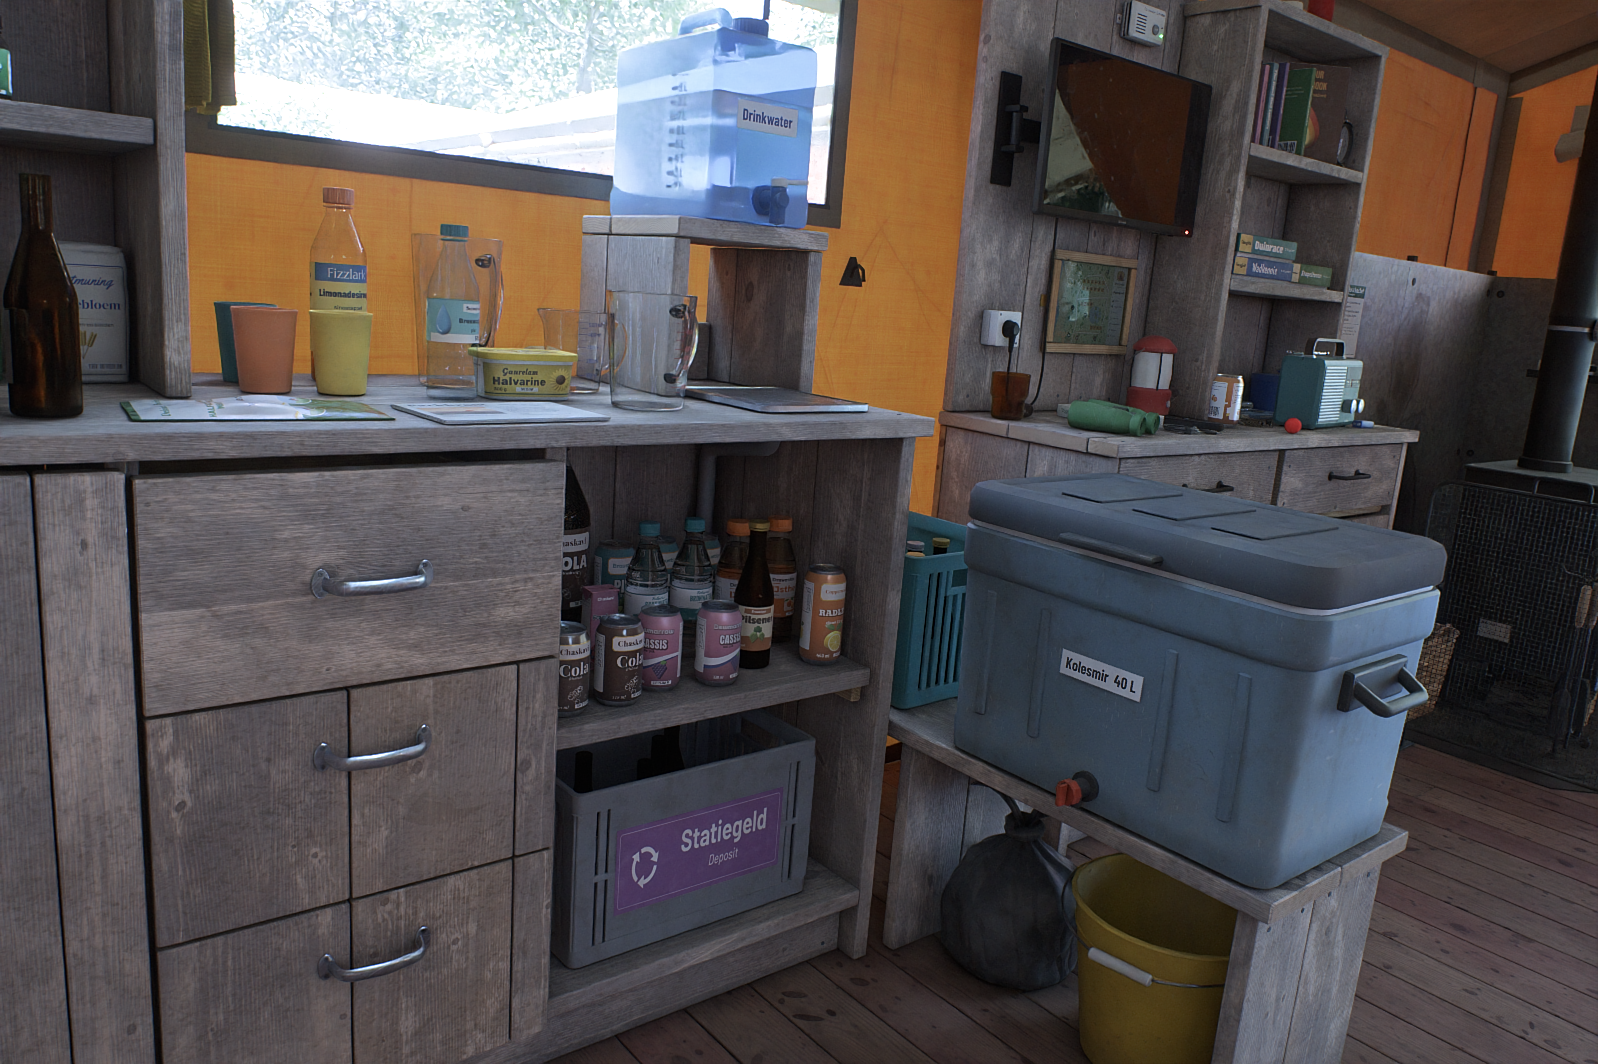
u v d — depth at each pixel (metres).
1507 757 2.997
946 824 1.927
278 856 1.203
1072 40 2.405
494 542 1.284
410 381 1.635
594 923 1.579
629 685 1.537
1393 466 2.855
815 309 1.817
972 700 1.708
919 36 2.283
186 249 1.250
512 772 1.360
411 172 1.721
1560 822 2.617
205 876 1.160
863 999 1.772
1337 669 1.342
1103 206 2.395
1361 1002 1.856
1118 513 1.491
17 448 0.980
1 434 0.975
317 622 1.178
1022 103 2.350
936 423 2.538
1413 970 1.960
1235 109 2.541
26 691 1.025
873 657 1.782
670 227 1.636
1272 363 3.118
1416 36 3.518
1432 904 2.195
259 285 1.626
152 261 1.274
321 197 1.651
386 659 1.233
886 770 2.636
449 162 1.753
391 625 1.229
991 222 2.365
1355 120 2.895
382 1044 1.325
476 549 1.272
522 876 1.399
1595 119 3.171
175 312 1.256
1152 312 2.745
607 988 1.560
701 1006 1.724
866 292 2.334
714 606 1.654
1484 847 2.461
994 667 1.666
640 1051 1.613
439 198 1.758
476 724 1.317
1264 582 1.316
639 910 1.620
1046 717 1.599
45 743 1.043
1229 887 1.391
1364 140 2.882
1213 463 2.326
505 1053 1.525
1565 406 3.290
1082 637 1.536
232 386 1.430
